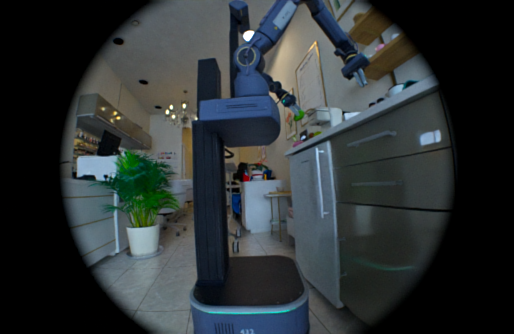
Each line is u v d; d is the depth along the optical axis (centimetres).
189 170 646.6
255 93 62.4
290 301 55.7
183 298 94.1
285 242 191.3
